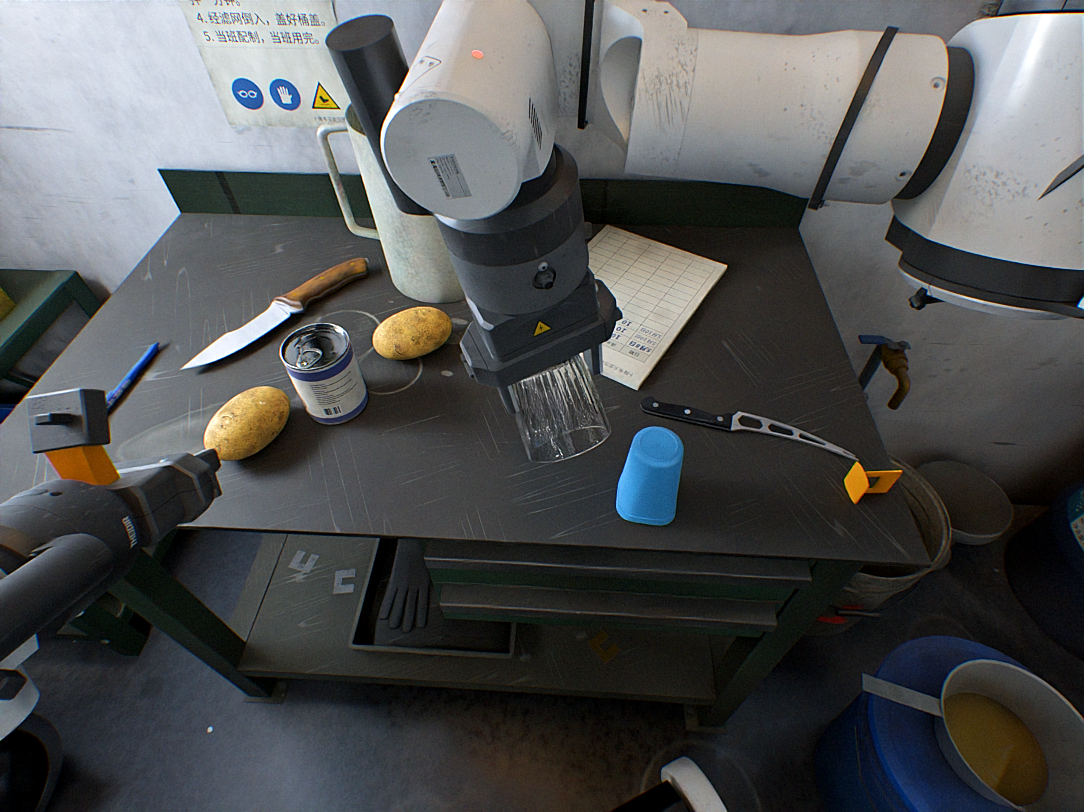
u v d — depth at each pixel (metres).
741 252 0.951
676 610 0.757
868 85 0.250
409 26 0.816
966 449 1.420
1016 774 0.871
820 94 0.257
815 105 0.258
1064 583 1.288
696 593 0.758
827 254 1.043
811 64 0.258
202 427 0.729
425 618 1.184
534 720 1.250
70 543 0.365
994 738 0.900
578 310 0.417
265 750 1.223
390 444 0.708
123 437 0.720
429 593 1.225
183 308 0.877
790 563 0.660
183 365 0.799
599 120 0.333
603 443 0.704
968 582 1.437
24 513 0.381
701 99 0.263
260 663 1.142
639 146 0.279
